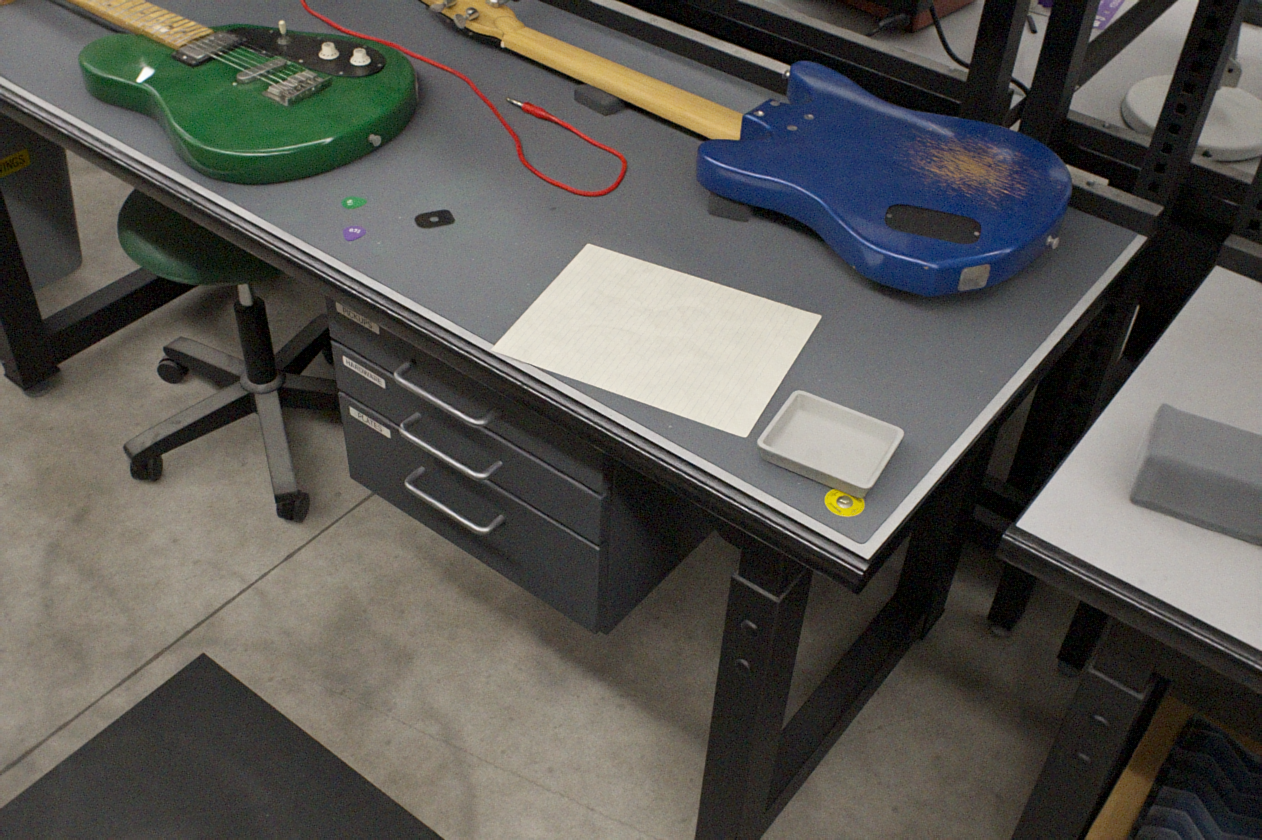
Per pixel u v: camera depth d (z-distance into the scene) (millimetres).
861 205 1439
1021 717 1990
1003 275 1406
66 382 2462
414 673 2004
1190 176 1634
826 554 1164
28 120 1673
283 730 1915
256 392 2274
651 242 1500
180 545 2175
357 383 1610
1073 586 1165
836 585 2170
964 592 2170
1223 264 1508
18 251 2249
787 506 1202
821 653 2064
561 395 1303
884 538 1177
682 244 1500
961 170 1503
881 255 1382
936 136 1557
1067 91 1644
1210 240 1716
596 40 1865
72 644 2017
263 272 1966
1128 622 1148
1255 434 1210
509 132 1660
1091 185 1572
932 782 1900
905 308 1428
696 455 1246
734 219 1539
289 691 1970
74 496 2247
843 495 1205
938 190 1469
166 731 1905
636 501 1493
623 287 1434
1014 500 2033
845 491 1209
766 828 1771
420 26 1875
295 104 1611
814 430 1270
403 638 2053
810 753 1796
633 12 1868
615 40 1868
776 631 1384
